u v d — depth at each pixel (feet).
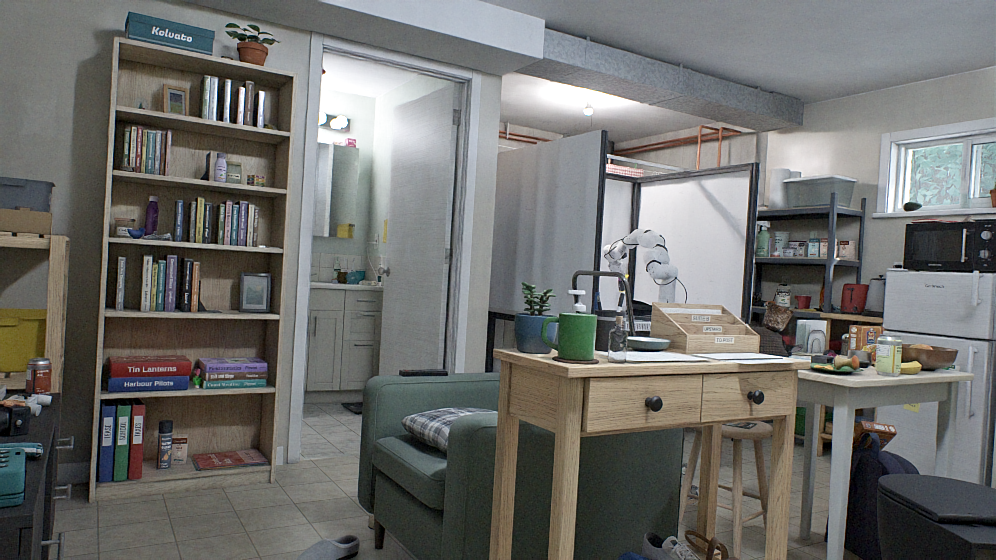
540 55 11.332
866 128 14.260
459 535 5.615
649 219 16.816
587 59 11.989
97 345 8.538
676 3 10.371
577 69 12.075
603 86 13.036
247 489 9.416
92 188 9.243
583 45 11.945
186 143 9.732
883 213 13.774
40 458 4.998
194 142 9.786
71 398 9.212
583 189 12.170
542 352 5.038
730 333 6.098
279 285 9.791
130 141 9.028
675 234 16.047
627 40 12.085
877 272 13.921
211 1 9.673
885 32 11.021
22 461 4.209
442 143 12.665
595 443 6.216
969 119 12.579
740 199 14.520
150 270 9.045
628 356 5.091
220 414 10.111
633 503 6.475
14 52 8.744
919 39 11.232
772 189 15.001
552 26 11.625
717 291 14.889
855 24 10.768
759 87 14.346
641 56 12.643
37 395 6.550
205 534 7.805
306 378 15.079
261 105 9.748
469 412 7.057
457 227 12.240
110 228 9.288
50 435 5.625
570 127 19.316
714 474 6.371
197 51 9.108
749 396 5.330
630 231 17.122
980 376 10.510
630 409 4.713
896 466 7.941
